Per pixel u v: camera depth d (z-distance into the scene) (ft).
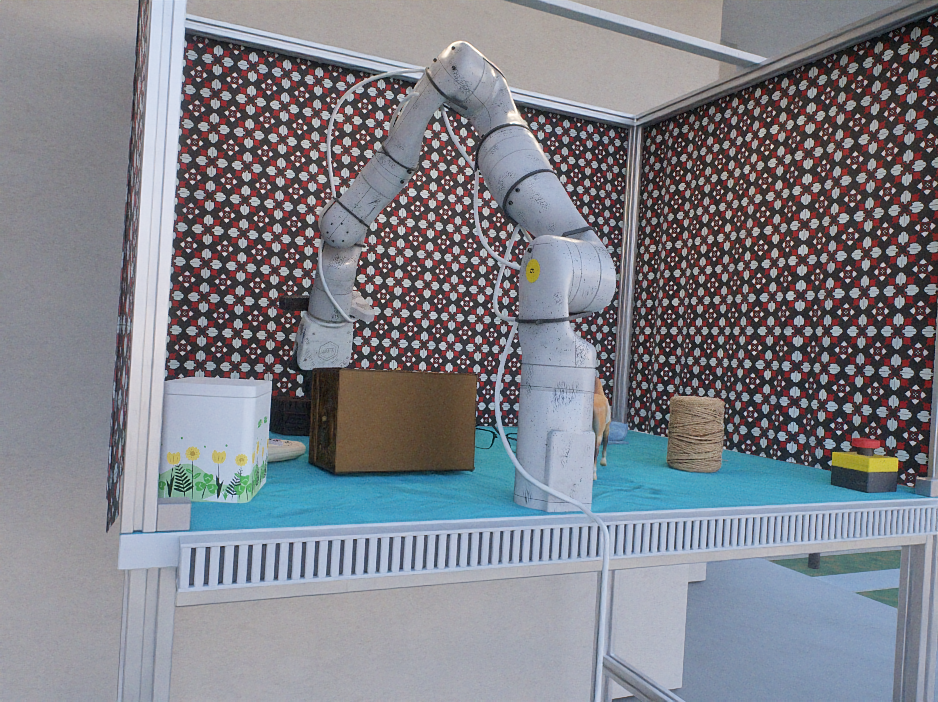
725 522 3.037
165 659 2.280
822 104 4.736
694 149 5.807
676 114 5.948
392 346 5.612
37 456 5.036
